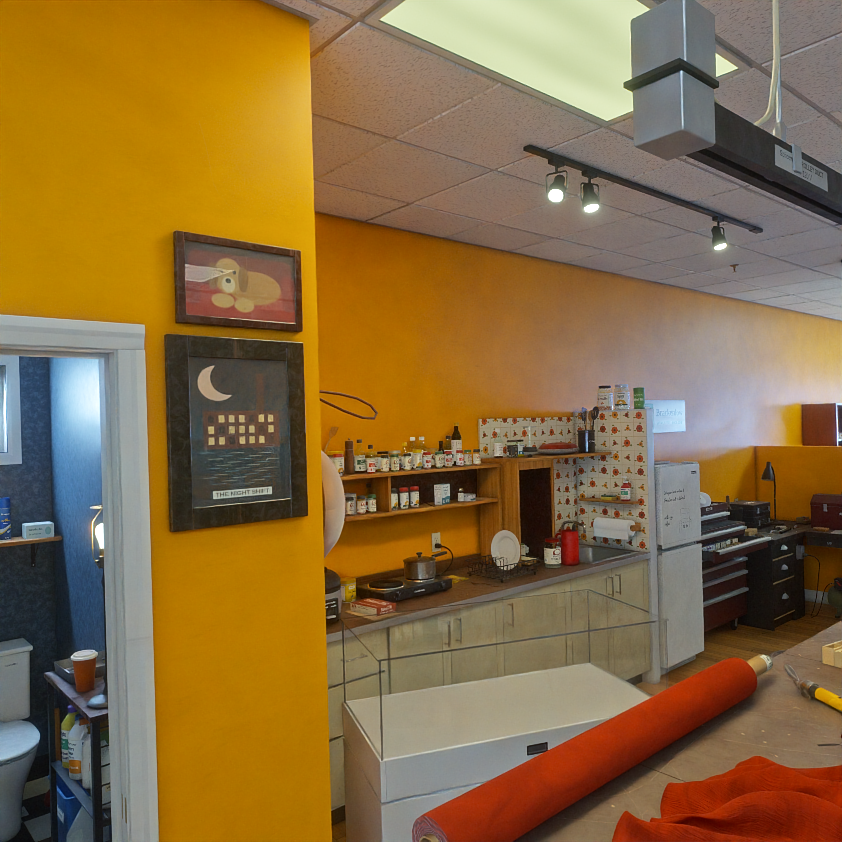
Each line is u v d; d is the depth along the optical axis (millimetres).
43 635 3829
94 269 1661
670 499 5014
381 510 4000
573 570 4374
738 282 6296
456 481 4540
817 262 5538
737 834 1616
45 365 3859
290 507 1969
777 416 7713
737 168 1327
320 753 2041
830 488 6810
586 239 4644
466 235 4460
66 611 3703
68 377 3582
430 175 3371
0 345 1532
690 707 2109
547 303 5180
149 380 1740
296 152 2024
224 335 1871
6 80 1549
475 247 4700
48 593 3848
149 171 1749
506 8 2036
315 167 3228
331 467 2210
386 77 2413
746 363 7251
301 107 2038
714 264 5506
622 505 5048
